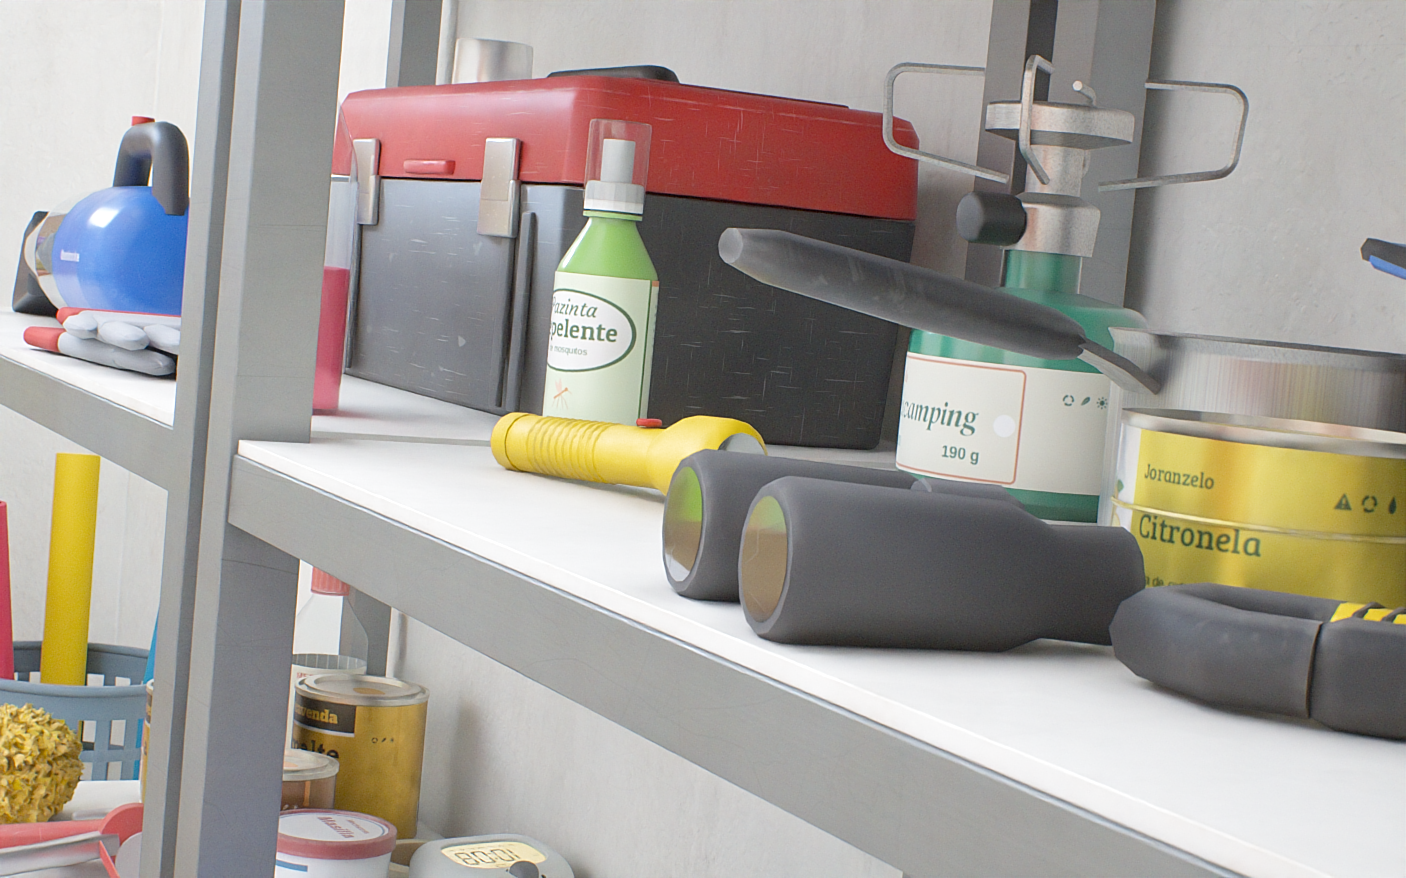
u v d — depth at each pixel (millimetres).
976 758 501
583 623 678
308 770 1766
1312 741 532
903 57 1432
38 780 1871
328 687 1946
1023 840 482
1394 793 482
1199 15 1184
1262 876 420
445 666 2060
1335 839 434
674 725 623
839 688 553
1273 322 1124
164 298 1576
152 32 3047
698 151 1216
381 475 914
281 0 989
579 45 1865
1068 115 999
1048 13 1229
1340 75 1091
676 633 629
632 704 647
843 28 1498
